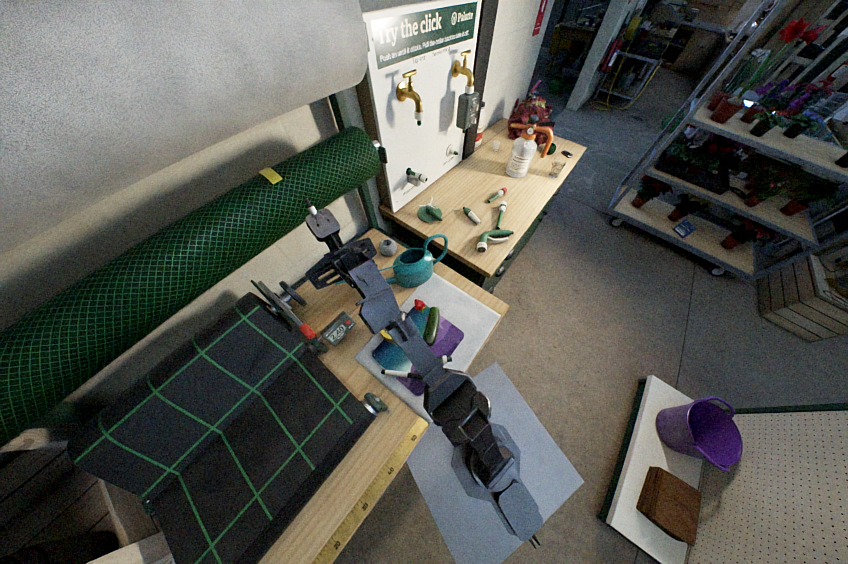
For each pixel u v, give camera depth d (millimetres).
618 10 2643
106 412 440
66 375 308
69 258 387
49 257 363
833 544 606
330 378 600
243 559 401
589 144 3122
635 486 1069
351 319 730
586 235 2184
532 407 1400
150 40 218
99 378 519
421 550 1046
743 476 921
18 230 213
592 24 3925
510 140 1419
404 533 1080
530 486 611
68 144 205
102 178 246
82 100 199
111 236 424
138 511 477
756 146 1273
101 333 326
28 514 470
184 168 468
